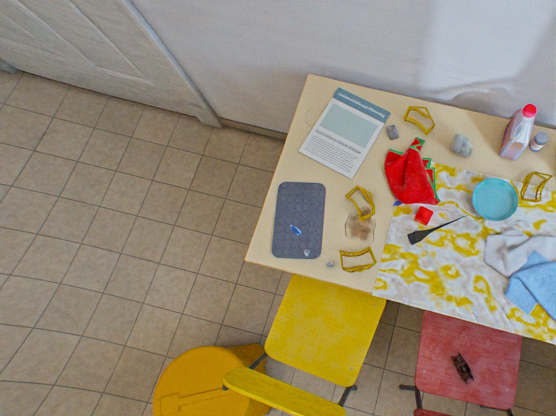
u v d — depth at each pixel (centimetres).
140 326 200.9
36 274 207.6
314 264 132.9
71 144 225.2
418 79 144.3
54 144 225.1
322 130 144.6
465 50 124.8
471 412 190.8
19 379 196.1
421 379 151.8
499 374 152.2
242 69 168.4
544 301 128.8
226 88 187.7
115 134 226.8
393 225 136.0
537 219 136.5
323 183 140.0
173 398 154.8
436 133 144.7
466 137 138.5
